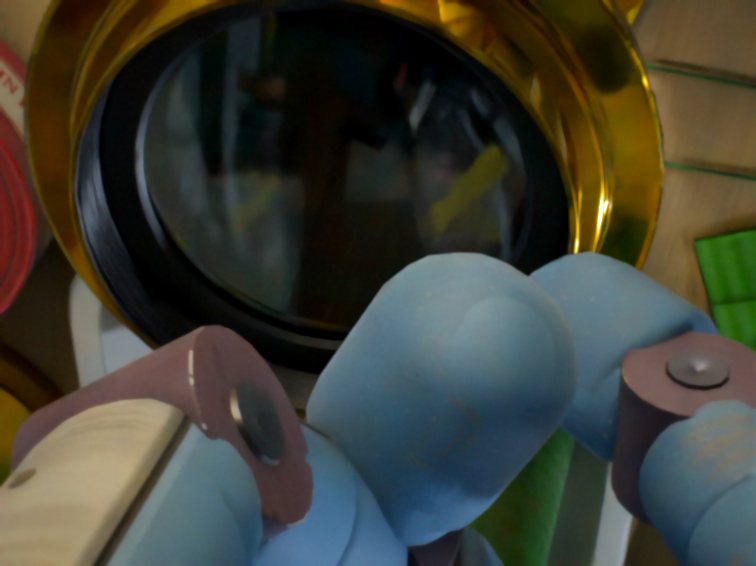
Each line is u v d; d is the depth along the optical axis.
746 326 0.343
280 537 0.112
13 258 0.330
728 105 0.311
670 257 0.337
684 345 0.151
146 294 0.218
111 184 0.210
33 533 0.084
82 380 0.360
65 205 0.218
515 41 0.187
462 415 0.118
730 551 0.128
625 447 0.148
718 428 0.137
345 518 0.119
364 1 0.175
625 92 0.193
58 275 0.366
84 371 0.358
